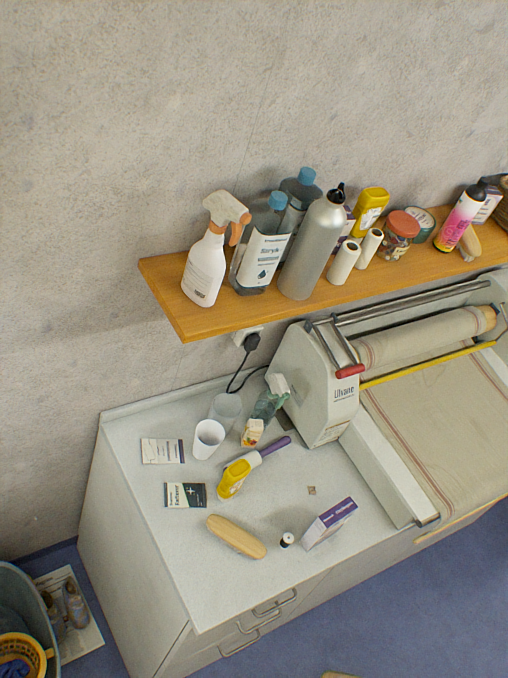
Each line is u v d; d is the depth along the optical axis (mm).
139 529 1731
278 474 1859
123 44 997
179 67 1077
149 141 1162
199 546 1663
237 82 1159
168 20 1003
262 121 1259
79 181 1154
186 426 1873
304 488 1854
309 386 1852
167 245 1395
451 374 2152
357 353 1929
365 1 1160
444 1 1251
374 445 1885
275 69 1179
